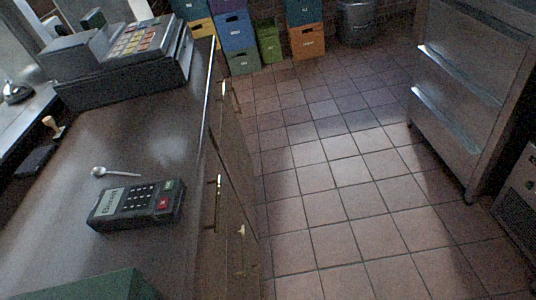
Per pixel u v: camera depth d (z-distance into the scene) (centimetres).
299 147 186.3
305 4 236.6
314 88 232.5
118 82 86.1
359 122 192.0
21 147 79.1
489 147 110.2
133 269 36.8
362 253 128.4
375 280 119.2
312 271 127.3
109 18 204.2
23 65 92.5
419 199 142.0
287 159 180.5
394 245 128.1
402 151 166.5
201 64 99.0
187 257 46.4
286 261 132.9
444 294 110.7
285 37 297.7
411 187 147.8
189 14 233.8
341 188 156.3
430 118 149.0
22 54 90.1
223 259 72.0
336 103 212.3
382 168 160.4
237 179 112.2
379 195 148.3
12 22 85.8
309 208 151.1
